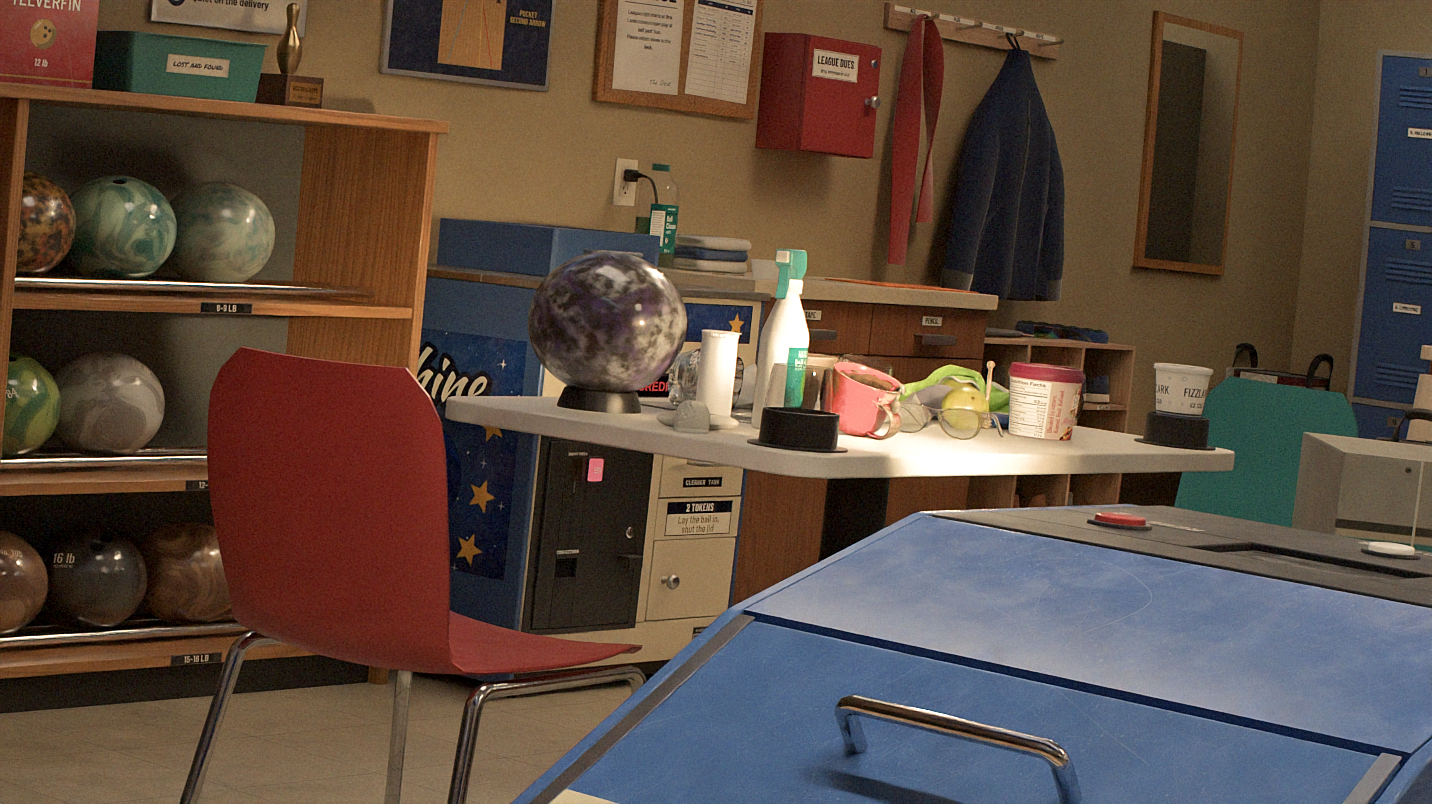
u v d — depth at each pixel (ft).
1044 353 22.772
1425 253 24.241
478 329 17.636
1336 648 4.799
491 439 17.600
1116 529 5.774
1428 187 24.153
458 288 17.750
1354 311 26.441
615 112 20.069
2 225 15.465
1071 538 5.535
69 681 16.440
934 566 5.508
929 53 22.029
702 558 18.561
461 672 10.644
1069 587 5.287
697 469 18.360
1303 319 26.909
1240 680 4.747
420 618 10.593
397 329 17.603
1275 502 15.177
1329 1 26.327
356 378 10.452
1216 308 25.922
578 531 17.721
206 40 16.204
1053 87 23.535
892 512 20.678
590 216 20.099
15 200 15.427
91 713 16.365
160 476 16.669
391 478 10.453
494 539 17.624
